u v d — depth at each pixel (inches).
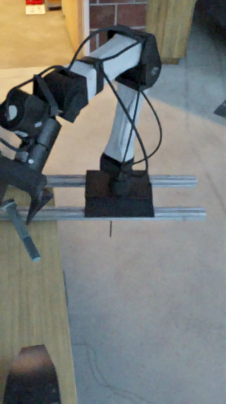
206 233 83.46
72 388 28.92
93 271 75.74
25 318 32.82
